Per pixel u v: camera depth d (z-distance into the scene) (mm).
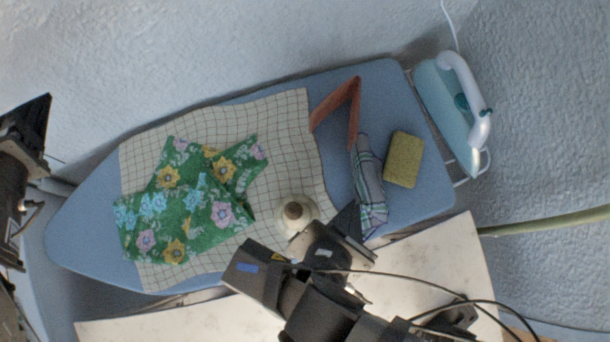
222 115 575
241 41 459
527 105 471
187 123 572
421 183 545
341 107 580
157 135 565
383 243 1225
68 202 532
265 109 578
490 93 579
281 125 570
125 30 329
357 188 462
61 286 537
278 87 590
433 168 552
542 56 384
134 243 504
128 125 563
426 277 522
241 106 579
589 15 228
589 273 346
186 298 1143
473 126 491
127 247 498
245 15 403
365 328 193
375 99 585
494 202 678
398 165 530
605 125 279
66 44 286
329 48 559
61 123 437
